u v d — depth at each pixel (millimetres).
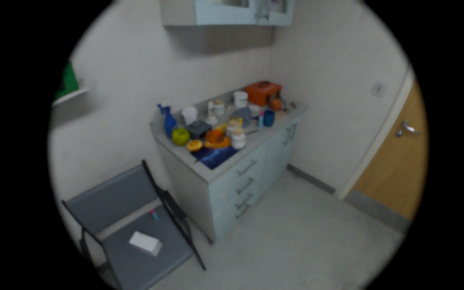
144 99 847
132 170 840
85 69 584
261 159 1157
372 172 1351
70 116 610
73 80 447
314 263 1220
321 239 1373
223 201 987
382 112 1110
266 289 1085
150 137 973
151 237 849
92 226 763
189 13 592
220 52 1083
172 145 909
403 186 1198
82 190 771
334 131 1435
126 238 888
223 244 1336
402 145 1098
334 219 1520
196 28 878
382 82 1027
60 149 619
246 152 885
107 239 867
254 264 1221
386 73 984
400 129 1068
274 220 1515
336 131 1423
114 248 833
